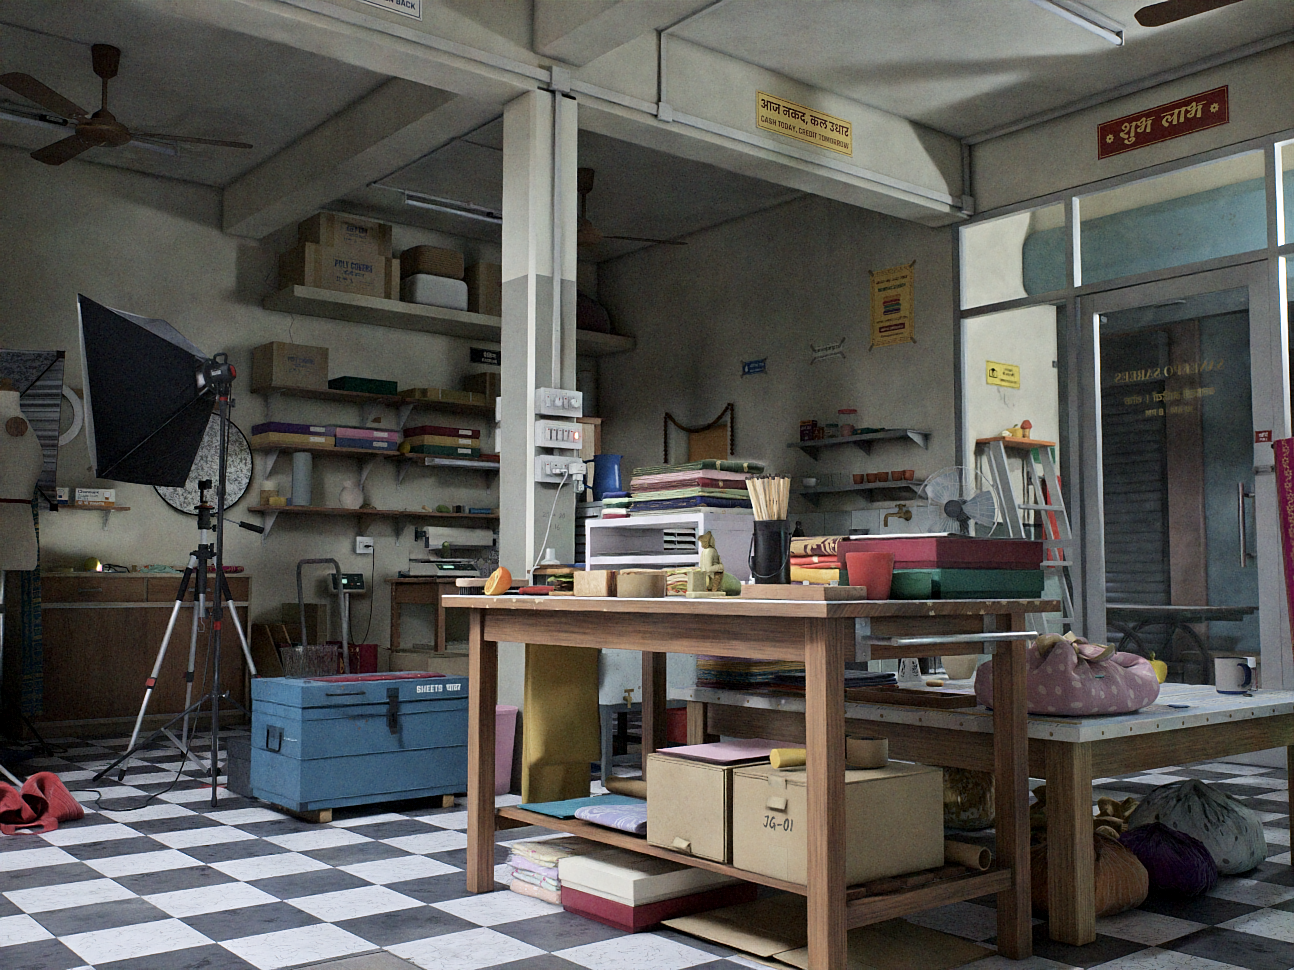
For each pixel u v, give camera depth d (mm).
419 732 4183
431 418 8001
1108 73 5589
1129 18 5046
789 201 7451
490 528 8190
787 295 7427
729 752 2647
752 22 5085
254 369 7246
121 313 4894
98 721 6224
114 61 5323
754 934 2636
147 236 6943
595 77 4941
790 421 7360
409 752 4156
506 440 4776
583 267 8830
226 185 7175
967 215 6416
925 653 2409
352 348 7683
